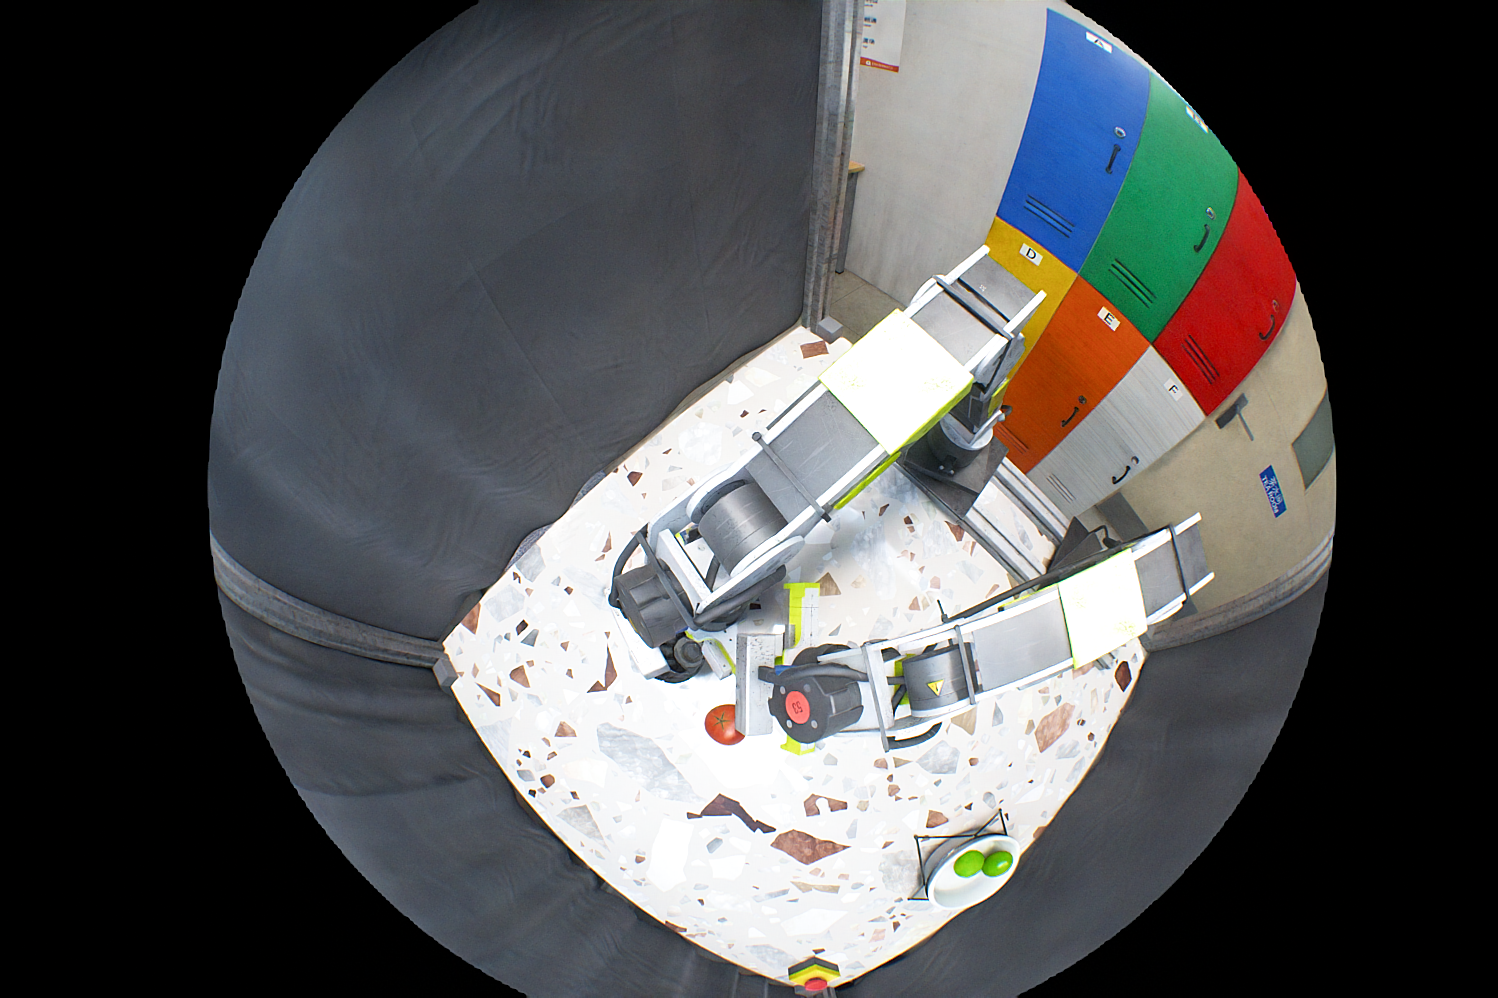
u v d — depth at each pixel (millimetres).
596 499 666
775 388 757
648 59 203
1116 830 228
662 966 210
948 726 513
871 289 2025
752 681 305
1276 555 456
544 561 619
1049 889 237
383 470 303
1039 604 238
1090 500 1235
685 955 270
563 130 223
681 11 155
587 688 537
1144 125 215
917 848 405
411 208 164
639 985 136
